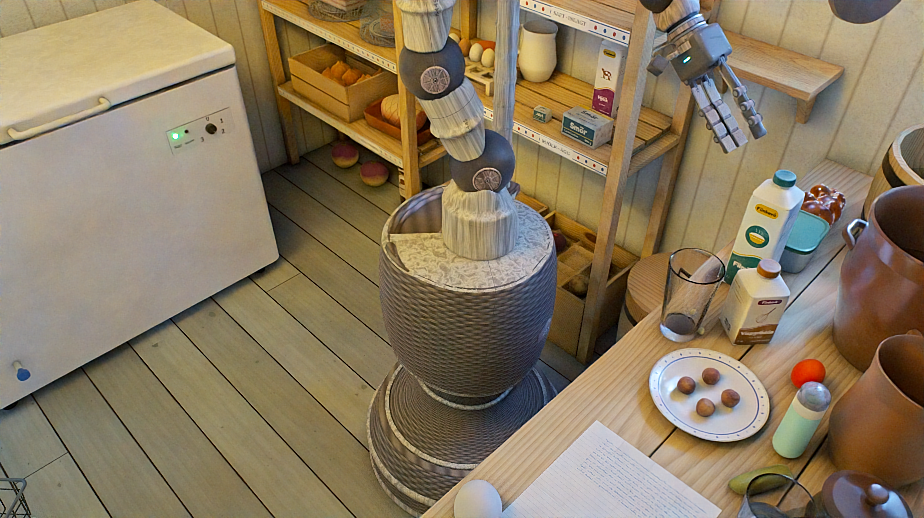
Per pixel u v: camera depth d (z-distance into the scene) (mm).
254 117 2805
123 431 1976
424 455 1692
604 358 1137
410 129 2257
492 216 1320
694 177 1919
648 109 1908
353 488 1841
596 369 1119
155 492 1832
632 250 2223
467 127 1206
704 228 1976
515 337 1418
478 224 1322
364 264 2523
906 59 1409
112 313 2080
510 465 986
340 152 2930
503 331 1391
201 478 1863
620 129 1616
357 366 2159
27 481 1856
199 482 1854
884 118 1492
